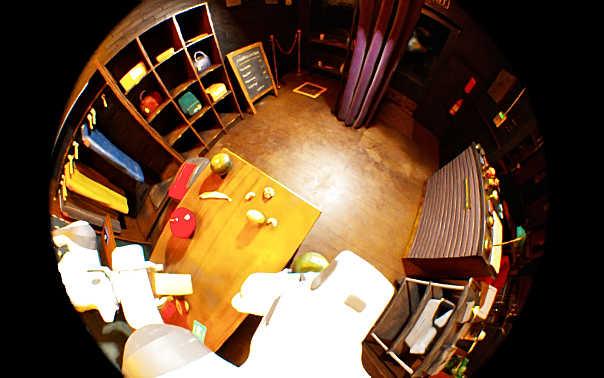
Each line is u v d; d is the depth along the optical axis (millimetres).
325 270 113
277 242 366
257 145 1589
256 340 63
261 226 380
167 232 362
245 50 1059
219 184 422
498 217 353
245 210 394
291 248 362
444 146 1523
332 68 1960
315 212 394
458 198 708
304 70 2322
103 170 489
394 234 1249
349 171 1477
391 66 859
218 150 1581
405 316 803
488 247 284
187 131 1422
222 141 1629
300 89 2012
